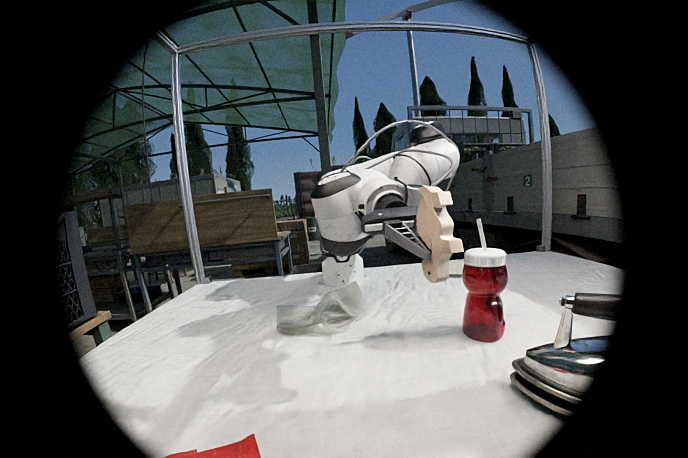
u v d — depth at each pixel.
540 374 0.274
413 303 0.660
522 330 0.464
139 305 2.395
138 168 12.646
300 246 4.014
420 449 0.252
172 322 0.652
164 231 2.041
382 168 0.779
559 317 0.487
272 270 4.058
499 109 3.135
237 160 14.597
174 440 0.273
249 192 2.037
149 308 2.163
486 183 1.735
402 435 0.274
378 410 0.318
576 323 0.449
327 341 0.508
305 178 8.738
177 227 2.044
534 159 1.263
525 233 1.834
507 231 1.876
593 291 0.578
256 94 3.990
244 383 0.392
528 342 0.421
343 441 0.274
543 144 0.998
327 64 3.192
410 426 0.286
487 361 0.389
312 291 0.828
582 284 0.638
